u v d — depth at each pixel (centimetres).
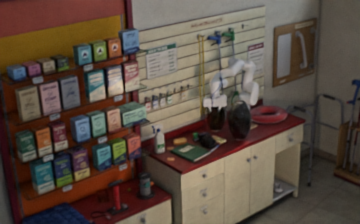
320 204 510.1
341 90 557.9
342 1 527.6
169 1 423.8
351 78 543.8
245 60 460.1
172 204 428.8
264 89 528.8
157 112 444.4
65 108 358.9
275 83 534.6
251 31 491.0
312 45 557.8
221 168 436.1
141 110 401.7
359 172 548.8
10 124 361.8
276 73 531.4
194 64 456.5
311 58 562.7
